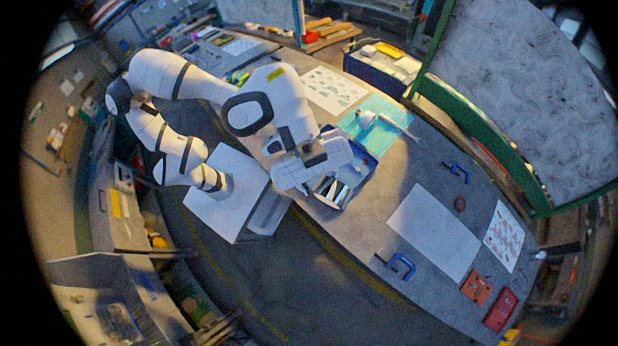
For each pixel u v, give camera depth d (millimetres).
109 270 349
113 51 1613
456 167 633
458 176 615
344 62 1080
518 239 441
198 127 1865
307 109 326
